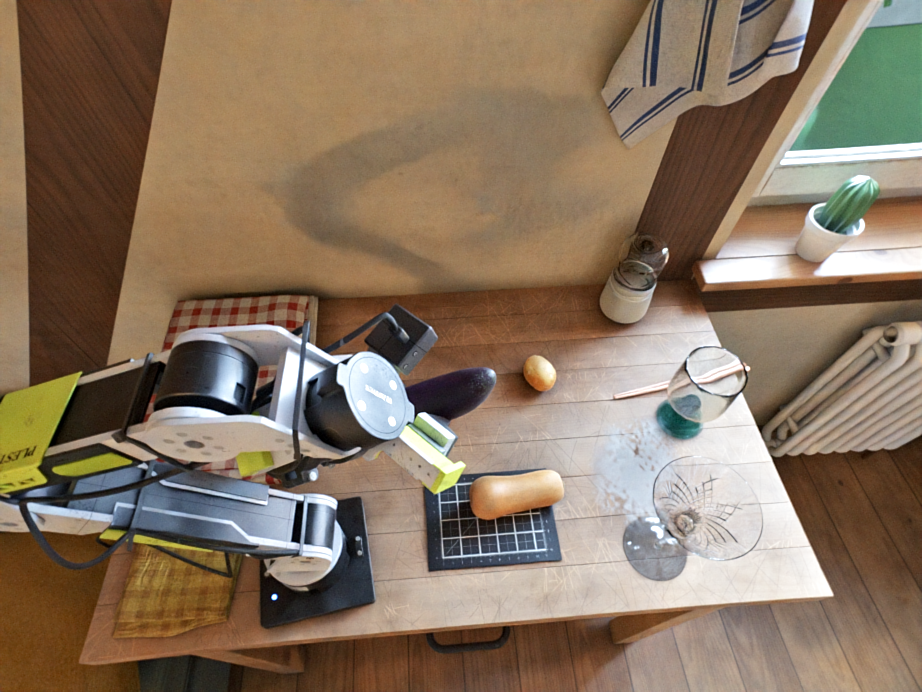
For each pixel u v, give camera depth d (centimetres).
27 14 56.5
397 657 136.0
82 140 68.0
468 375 51.2
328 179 75.7
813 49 65.9
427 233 85.7
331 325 93.6
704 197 83.8
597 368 88.9
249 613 67.4
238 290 93.2
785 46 56.6
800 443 143.9
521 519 74.2
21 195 74.1
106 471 35.7
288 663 121.4
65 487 45.7
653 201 83.7
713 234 90.9
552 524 73.8
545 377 83.2
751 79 61.8
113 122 66.3
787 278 93.5
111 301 92.8
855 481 163.9
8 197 74.3
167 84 63.0
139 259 85.4
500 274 95.2
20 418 37.2
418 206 81.0
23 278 87.0
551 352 90.6
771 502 76.1
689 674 134.6
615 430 82.4
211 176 73.7
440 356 90.0
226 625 66.6
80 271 86.5
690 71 56.4
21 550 96.2
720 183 81.8
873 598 145.3
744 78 61.7
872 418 131.6
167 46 59.6
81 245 82.0
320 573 62.3
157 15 57.0
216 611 66.9
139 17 57.1
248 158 71.9
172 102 64.8
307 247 86.1
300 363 33.2
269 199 77.7
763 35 58.6
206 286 91.7
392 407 35.8
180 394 31.3
